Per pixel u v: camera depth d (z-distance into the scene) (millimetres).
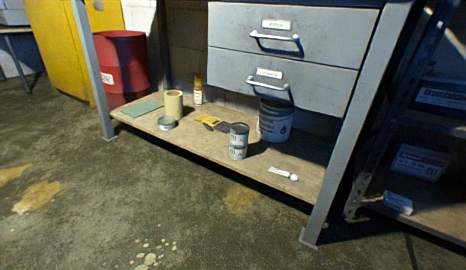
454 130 639
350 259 782
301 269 745
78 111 1707
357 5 487
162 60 1619
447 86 700
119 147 1316
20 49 2347
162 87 1855
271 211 952
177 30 1543
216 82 774
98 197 979
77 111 1706
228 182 1097
